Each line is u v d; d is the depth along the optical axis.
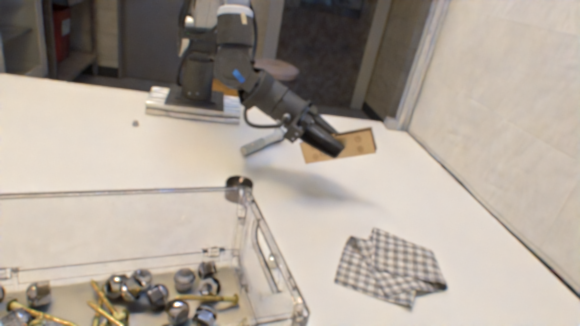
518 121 0.718
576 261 0.595
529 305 0.541
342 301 0.480
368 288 0.507
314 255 0.548
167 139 0.781
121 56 3.617
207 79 0.887
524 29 0.734
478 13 0.861
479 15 0.856
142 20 3.580
